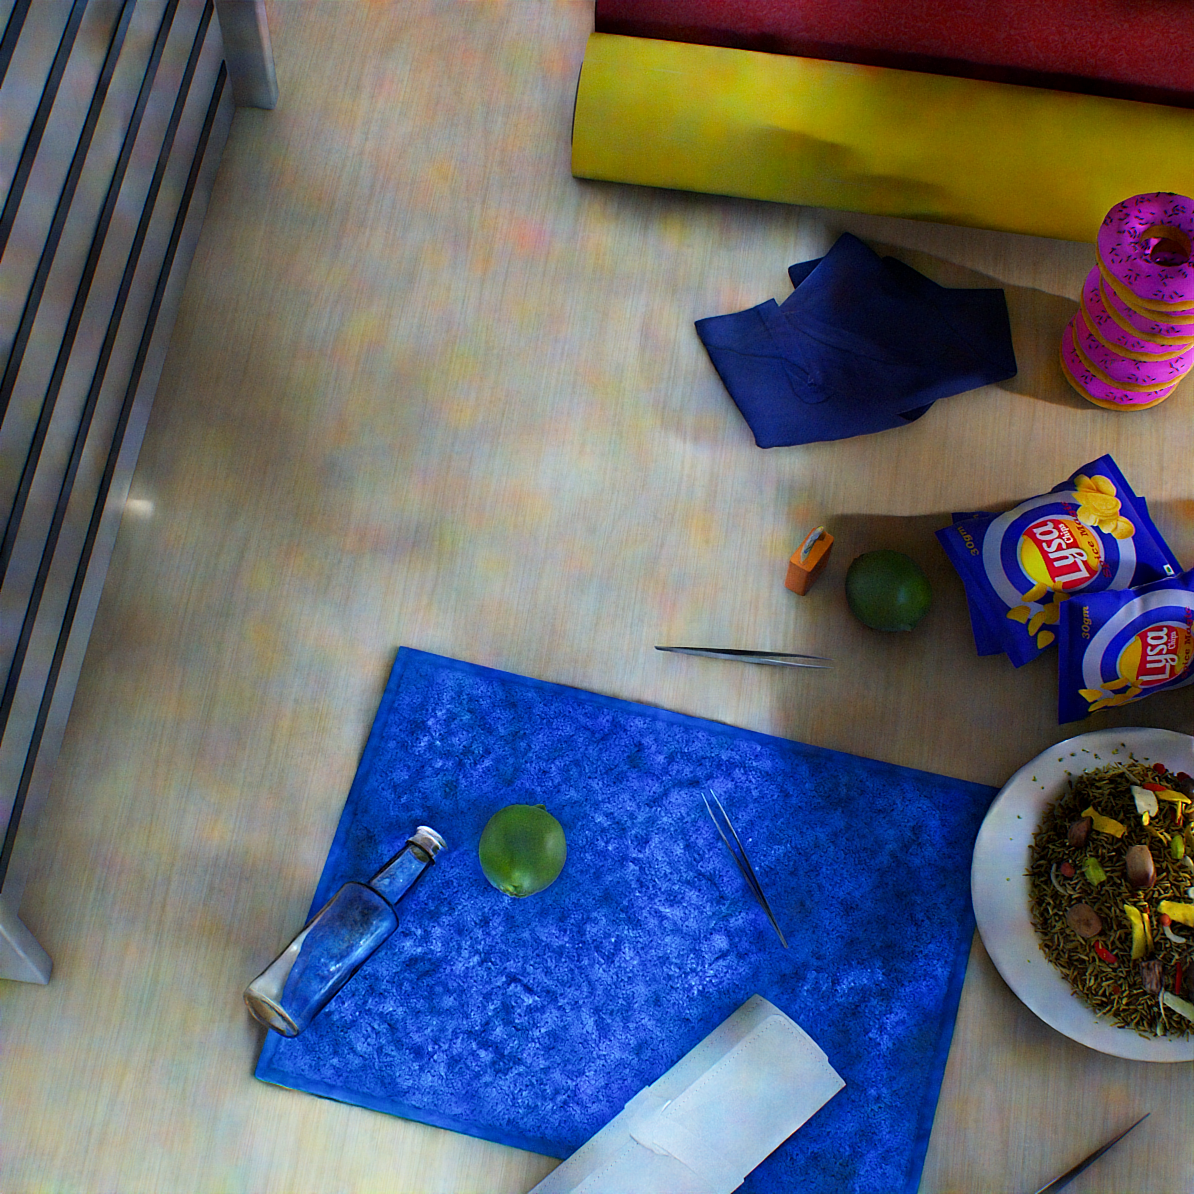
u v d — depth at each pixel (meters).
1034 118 1.818
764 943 1.632
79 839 1.659
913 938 1.635
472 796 1.677
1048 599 1.675
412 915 1.635
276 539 1.774
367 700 1.714
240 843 1.661
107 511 1.715
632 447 1.817
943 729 1.714
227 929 1.631
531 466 1.808
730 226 1.916
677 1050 1.595
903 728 1.714
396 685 1.716
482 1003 1.607
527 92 1.976
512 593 1.757
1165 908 1.595
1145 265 1.651
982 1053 1.602
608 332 1.866
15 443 1.459
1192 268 1.650
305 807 1.675
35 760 1.605
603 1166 1.519
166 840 1.661
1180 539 1.792
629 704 1.713
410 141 1.949
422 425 1.822
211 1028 1.598
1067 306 1.888
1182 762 1.688
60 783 1.679
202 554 1.766
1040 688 1.731
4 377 1.413
